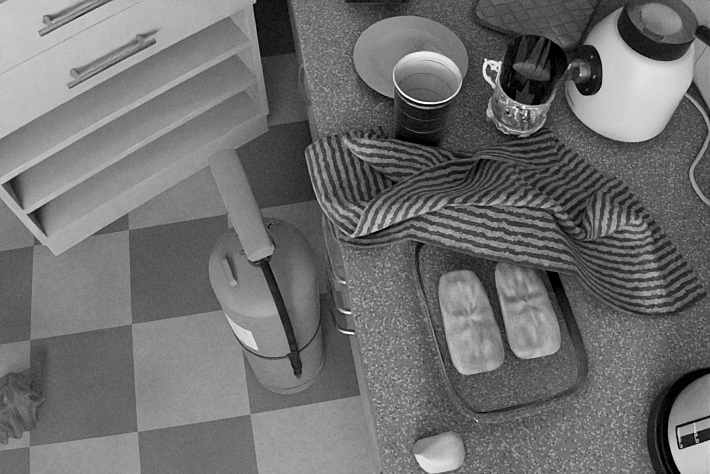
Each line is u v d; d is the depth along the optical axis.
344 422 1.609
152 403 1.620
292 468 1.554
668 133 0.919
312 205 1.896
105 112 1.500
